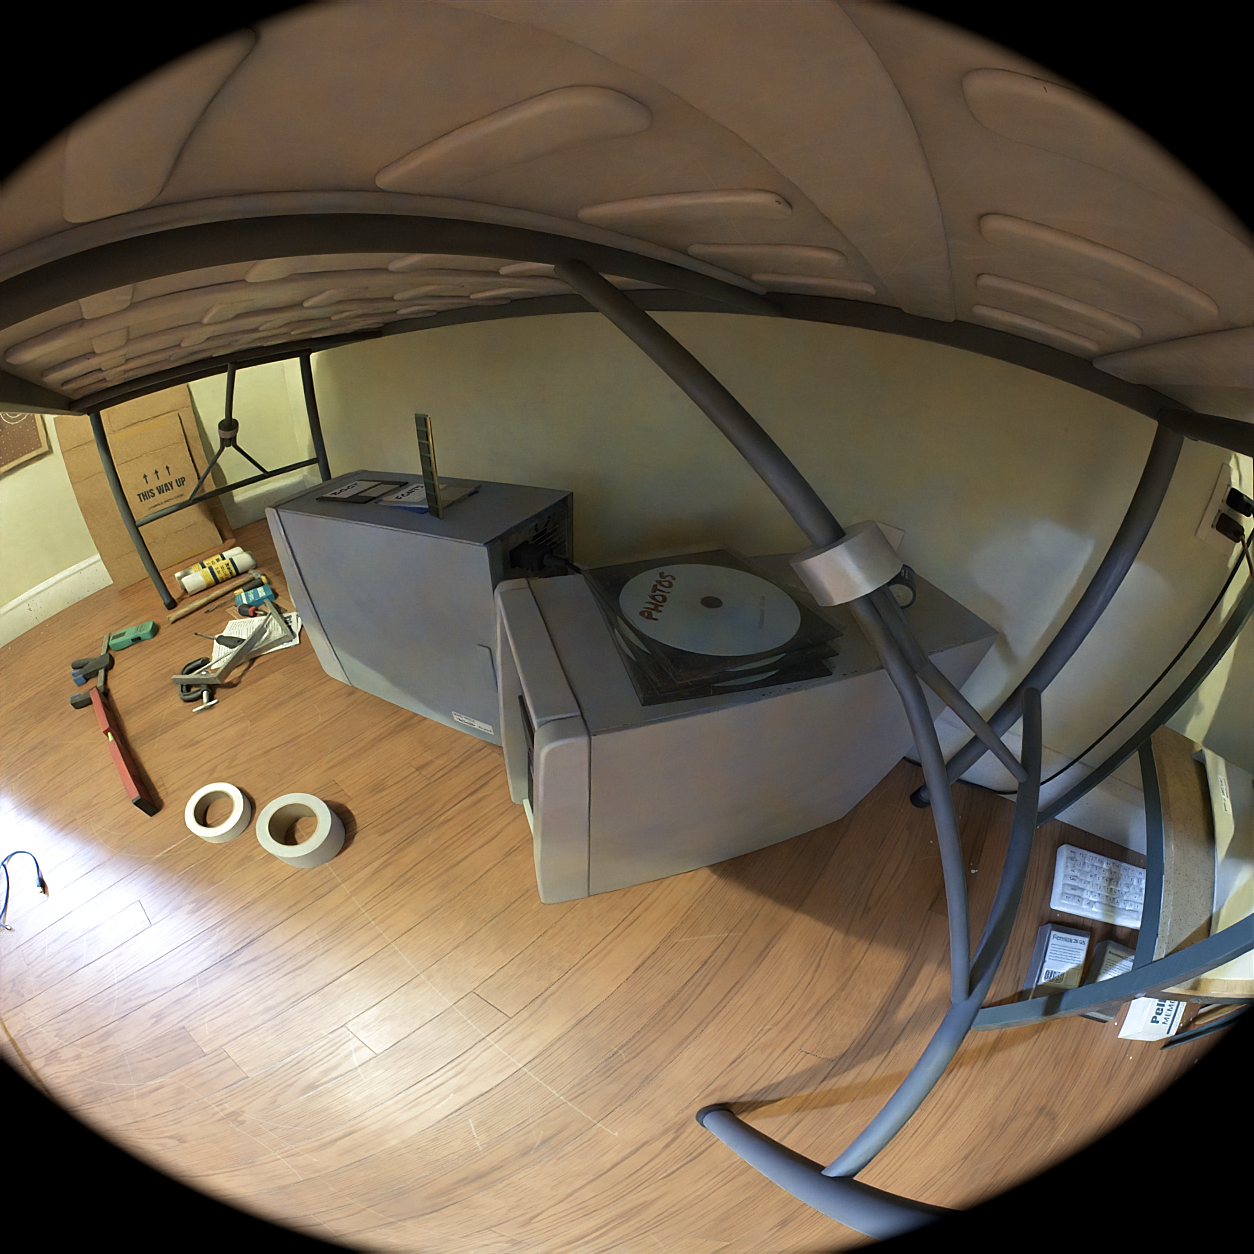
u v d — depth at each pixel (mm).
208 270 141
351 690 786
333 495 565
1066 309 121
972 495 440
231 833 491
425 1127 186
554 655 295
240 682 779
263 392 1291
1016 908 194
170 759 592
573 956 419
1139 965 111
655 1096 250
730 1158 153
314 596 640
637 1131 204
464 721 683
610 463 747
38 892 268
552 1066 287
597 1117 224
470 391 837
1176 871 160
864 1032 293
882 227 111
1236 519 192
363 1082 229
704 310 433
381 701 768
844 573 192
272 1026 265
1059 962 274
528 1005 358
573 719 249
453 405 889
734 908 473
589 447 753
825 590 203
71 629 884
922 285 188
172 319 223
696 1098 244
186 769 582
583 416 722
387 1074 247
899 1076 219
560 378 701
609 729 246
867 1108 186
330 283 246
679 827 379
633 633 300
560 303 526
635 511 774
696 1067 284
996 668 520
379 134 56
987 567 470
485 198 134
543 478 857
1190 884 137
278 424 1411
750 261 232
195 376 758
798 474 201
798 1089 237
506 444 864
